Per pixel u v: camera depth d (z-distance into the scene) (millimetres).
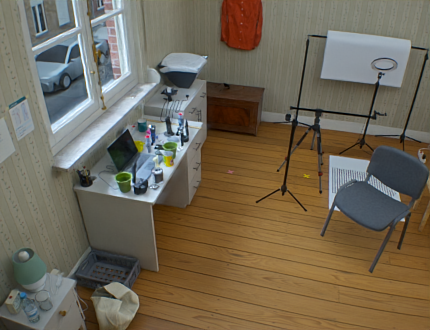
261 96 4529
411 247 3155
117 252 2899
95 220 2749
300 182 3917
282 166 4162
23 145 2051
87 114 2730
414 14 3877
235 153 4377
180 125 3327
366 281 2861
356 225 3383
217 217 3449
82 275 2710
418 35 3988
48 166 2301
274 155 4350
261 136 4720
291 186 3857
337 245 3176
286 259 3041
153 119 3472
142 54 3350
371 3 3945
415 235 3276
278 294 2760
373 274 2917
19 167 2047
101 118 2867
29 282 1990
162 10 3624
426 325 2513
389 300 2710
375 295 2751
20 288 2110
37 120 2134
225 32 4493
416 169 2809
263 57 4597
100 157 2908
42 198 2290
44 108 2254
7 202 1992
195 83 4008
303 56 4467
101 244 2894
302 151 4430
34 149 2148
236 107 4533
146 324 2545
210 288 2798
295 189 3816
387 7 3920
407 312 2615
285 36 4390
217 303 2691
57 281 2146
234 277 2885
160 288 2793
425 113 4458
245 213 3500
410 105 4456
